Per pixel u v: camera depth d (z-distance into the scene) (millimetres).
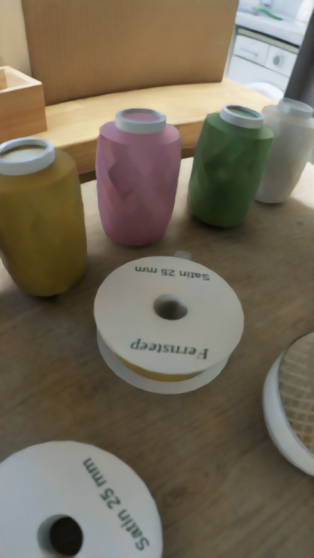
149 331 183
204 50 335
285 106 212
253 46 1023
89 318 219
